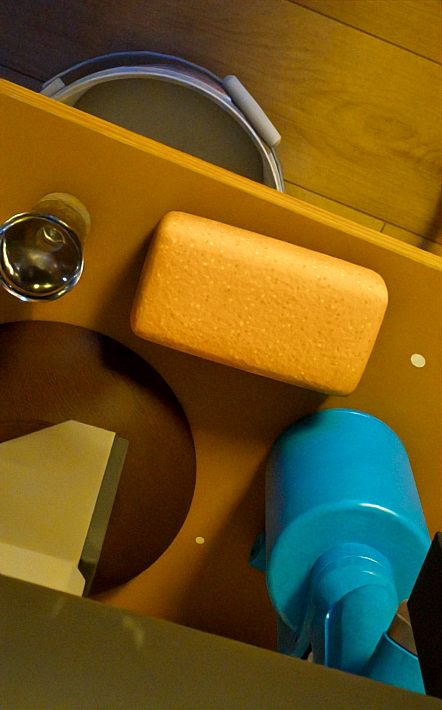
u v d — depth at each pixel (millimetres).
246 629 748
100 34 1375
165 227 626
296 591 600
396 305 676
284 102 1392
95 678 65
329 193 1424
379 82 1380
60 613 69
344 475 612
